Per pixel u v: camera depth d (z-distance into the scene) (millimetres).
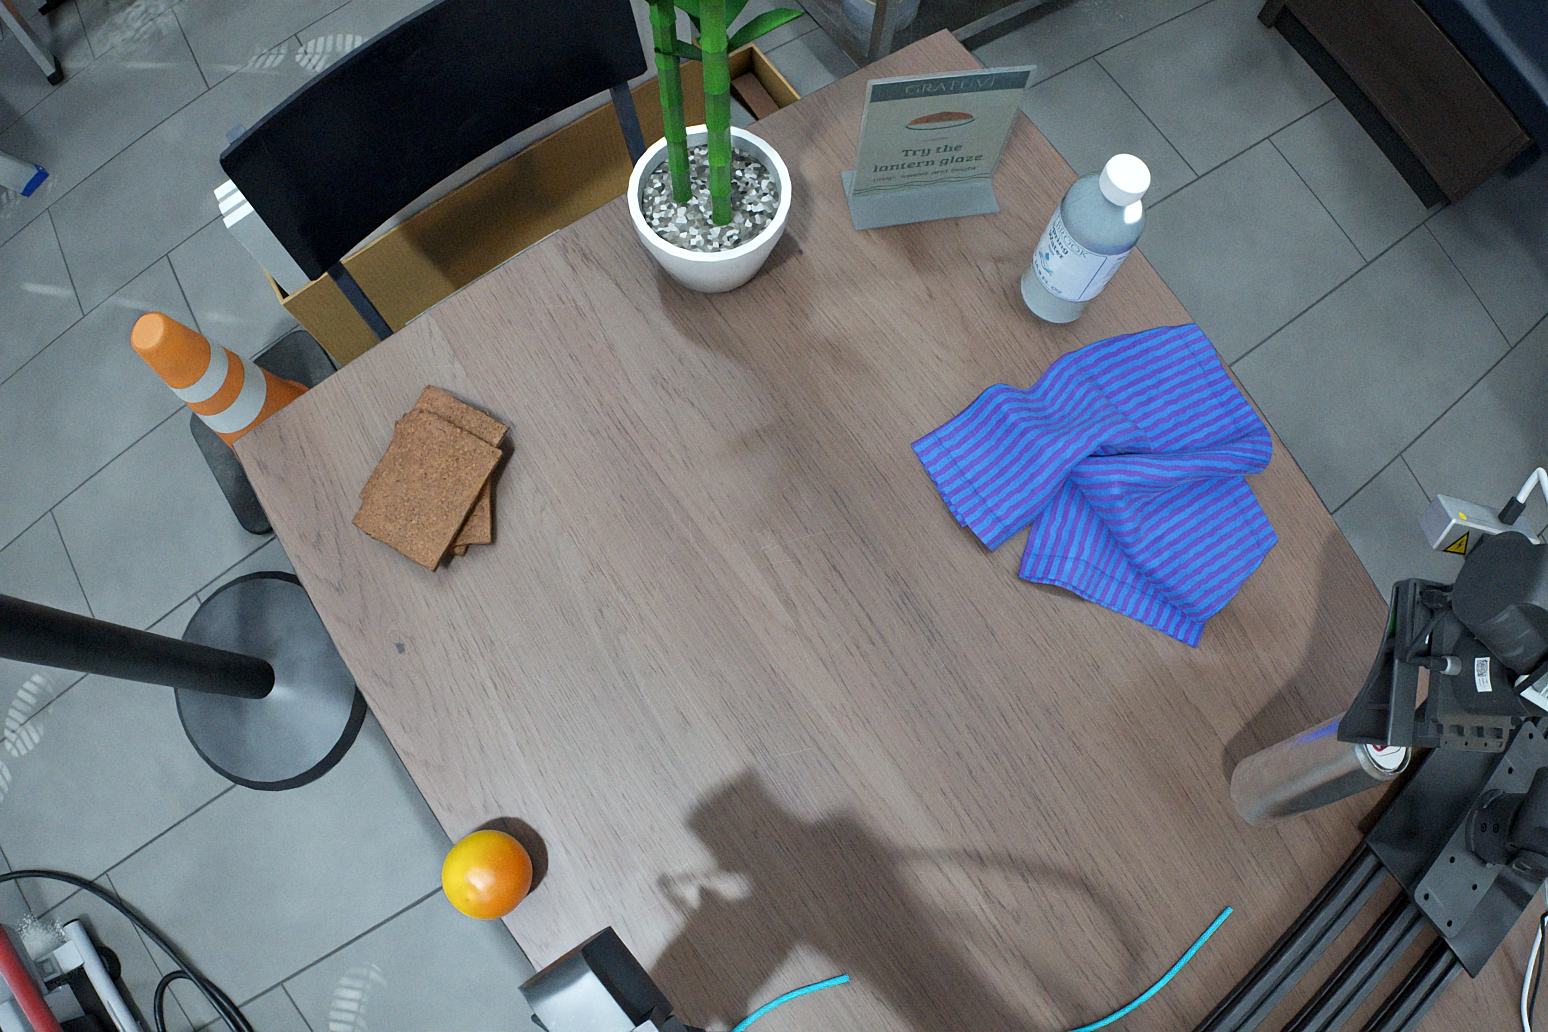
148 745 1548
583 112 1305
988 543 836
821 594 840
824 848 801
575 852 798
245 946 1485
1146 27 1831
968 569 845
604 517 851
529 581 841
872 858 799
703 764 813
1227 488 854
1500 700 500
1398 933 751
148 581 1603
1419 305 1720
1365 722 601
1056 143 1769
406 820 1533
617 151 1422
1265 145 1781
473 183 1288
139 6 1853
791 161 917
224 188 1081
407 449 829
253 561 1611
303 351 1660
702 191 813
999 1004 775
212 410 1381
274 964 1481
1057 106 1786
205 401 1353
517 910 788
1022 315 889
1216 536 836
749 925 788
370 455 861
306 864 1516
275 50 1814
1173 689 825
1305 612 838
